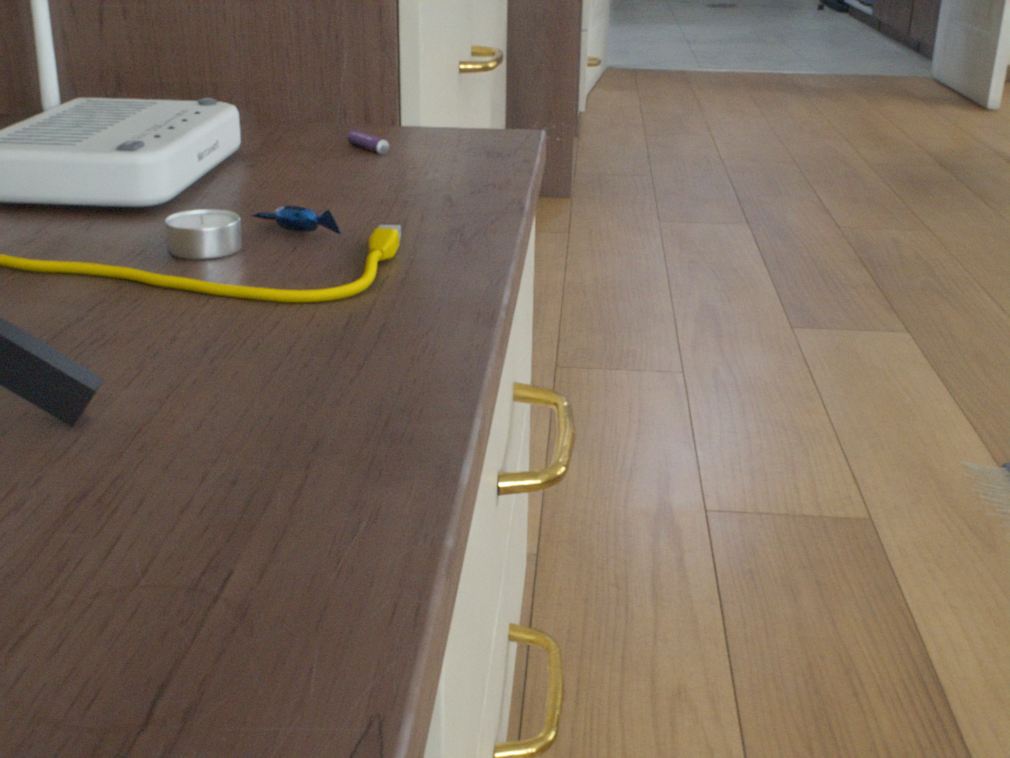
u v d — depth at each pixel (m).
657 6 6.907
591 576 1.270
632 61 4.827
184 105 0.824
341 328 0.528
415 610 0.327
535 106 2.683
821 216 2.647
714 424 1.628
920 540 1.350
